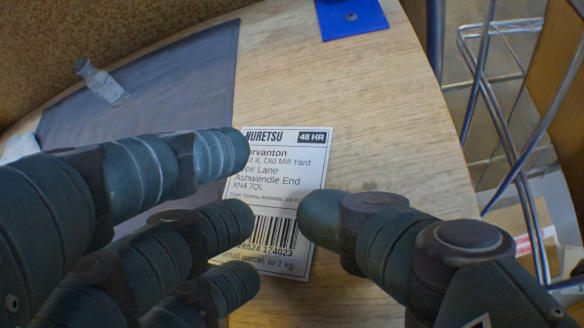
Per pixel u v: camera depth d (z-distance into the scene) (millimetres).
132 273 92
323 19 274
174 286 114
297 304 175
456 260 74
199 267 131
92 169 76
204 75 293
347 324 161
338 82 240
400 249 100
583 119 149
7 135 463
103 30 338
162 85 310
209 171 136
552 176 750
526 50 1142
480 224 85
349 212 130
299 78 254
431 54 343
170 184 112
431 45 330
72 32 329
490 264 66
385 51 240
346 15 265
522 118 1025
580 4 72
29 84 393
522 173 206
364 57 243
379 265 107
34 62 356
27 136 358
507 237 80
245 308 183
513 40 1189
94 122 329
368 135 211
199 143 132
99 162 80
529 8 1235
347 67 244
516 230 616
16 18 279
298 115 237
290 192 209
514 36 1196
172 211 142
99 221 77
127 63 362
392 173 194
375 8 261
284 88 254
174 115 282
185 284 142
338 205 144
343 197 148
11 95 405
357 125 218
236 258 198
